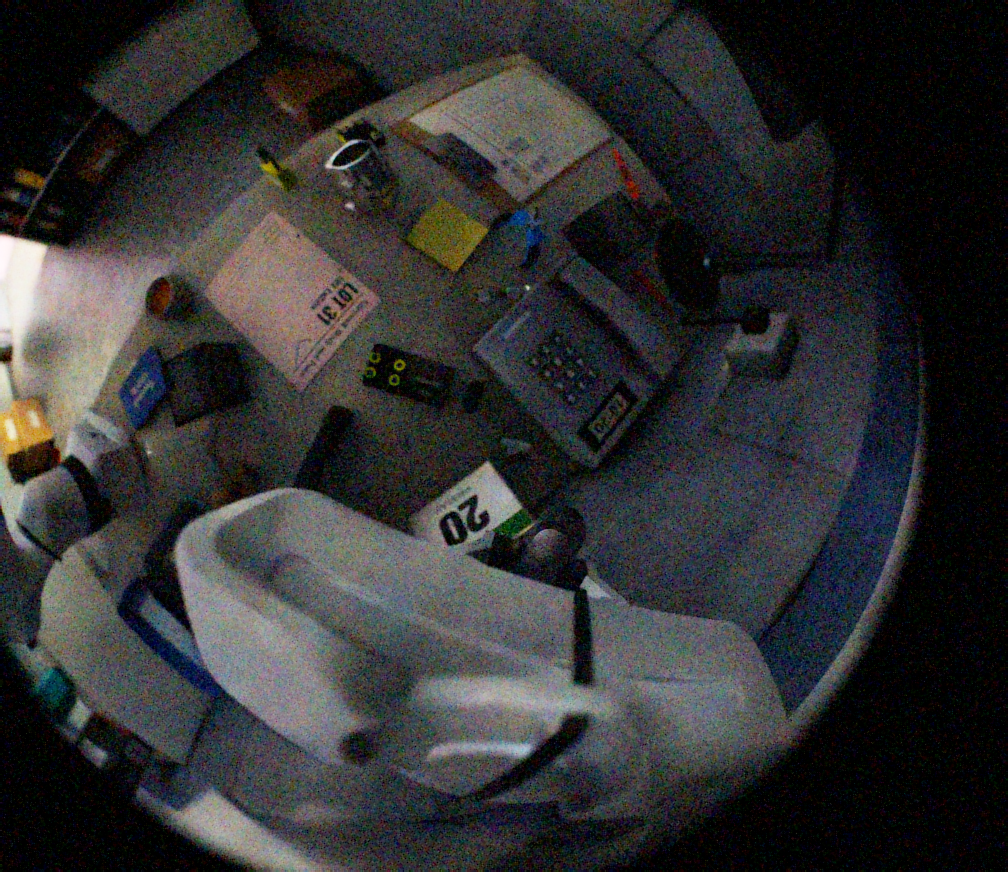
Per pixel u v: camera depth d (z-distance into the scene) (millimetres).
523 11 230
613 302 322
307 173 331
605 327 359
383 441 405
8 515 488
